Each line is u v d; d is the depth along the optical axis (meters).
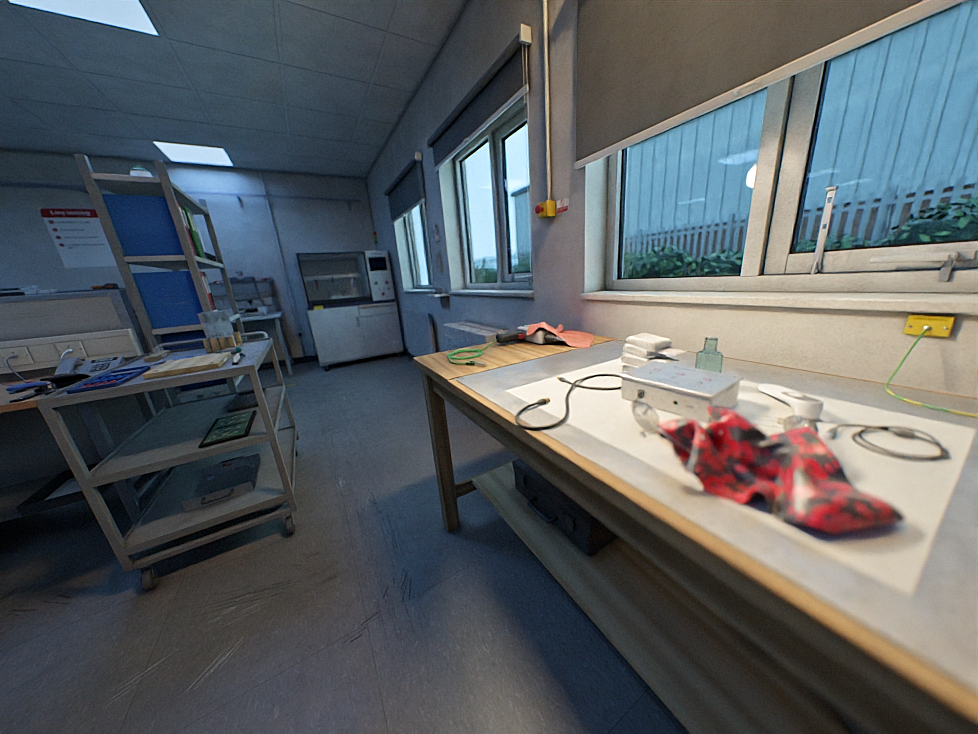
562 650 0.936
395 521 1.486
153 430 1.467
